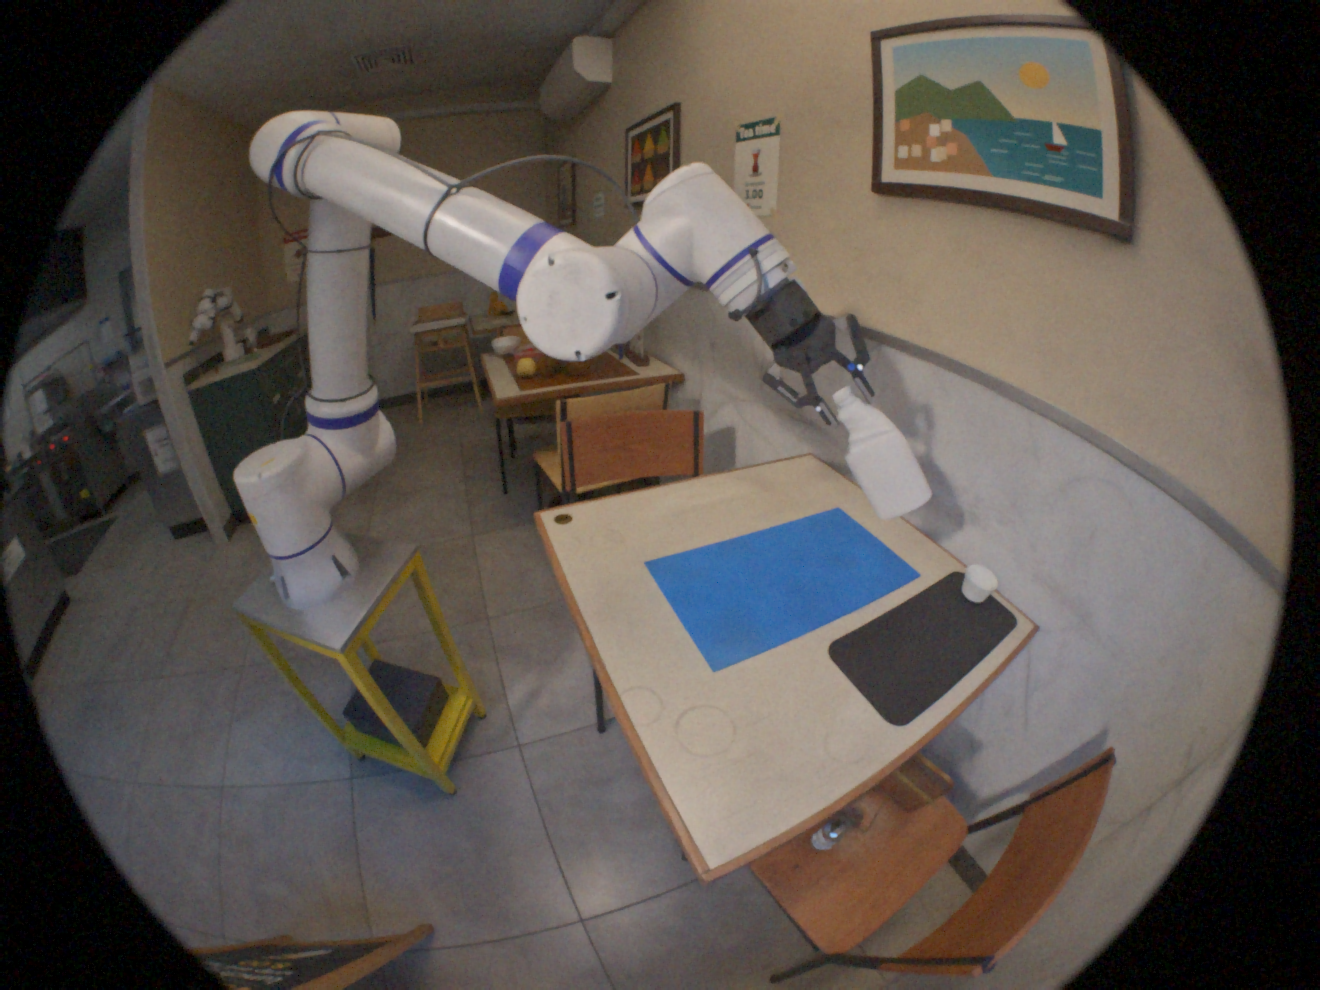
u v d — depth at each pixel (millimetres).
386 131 482
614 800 1029
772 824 382
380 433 826
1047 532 566
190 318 1490
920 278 703
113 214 1219
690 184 397
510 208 366
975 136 451
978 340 628
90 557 1480
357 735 969
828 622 633
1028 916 181
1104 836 345
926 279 691
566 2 1310
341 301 599
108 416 1850
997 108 381
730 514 886
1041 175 379
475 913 706
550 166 2893
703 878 335
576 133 2223
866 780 414
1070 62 201
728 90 980
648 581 722
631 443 1233
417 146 2507
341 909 610
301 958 314
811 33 632
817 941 411
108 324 1686
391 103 2195
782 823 382
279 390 1998
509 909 732
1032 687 596
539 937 675
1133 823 282
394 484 2419
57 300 963
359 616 691
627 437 1224
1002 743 653
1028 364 546
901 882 470
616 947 667
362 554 839
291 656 1311
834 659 574
